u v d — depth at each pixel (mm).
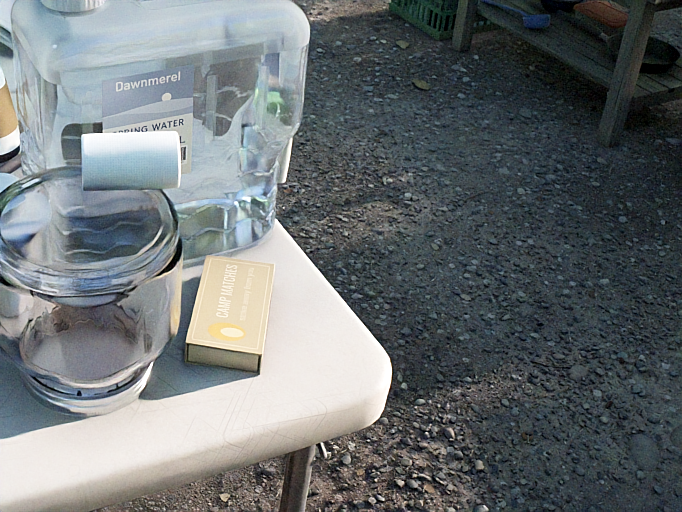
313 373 719
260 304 762
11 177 806
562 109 2572
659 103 2378
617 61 2288
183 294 814
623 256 1967
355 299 1904
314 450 812
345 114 2609
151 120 757
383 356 731
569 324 1786
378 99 2671
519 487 1451
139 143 677
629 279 1894
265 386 710
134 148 675
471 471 1487
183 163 787
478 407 1615
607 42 2523
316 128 2546
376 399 701
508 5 2891
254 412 686
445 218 2137
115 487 654
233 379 718
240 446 674
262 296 771
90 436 673
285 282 822
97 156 673
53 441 671
